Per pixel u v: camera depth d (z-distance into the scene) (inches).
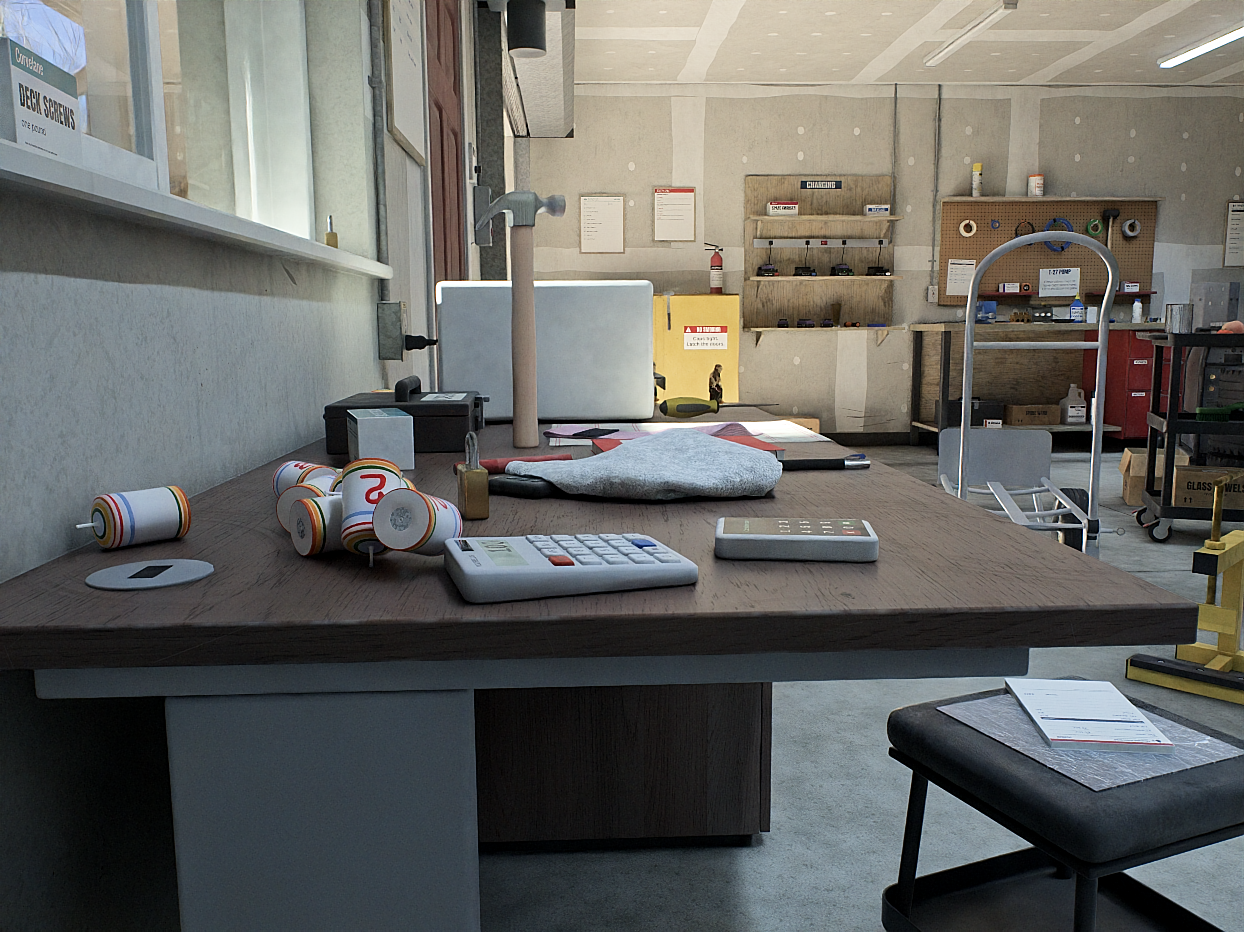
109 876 30.65
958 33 229.51
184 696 23.15
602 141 278.59
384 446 43.40
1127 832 41.05
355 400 52.19
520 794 66.98
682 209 281.59
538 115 234.07
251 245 42.82
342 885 23.90
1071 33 231.76
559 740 66.58
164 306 35.38
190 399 37.67
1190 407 232.70
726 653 21.91
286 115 68.47
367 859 23.84
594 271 283.42
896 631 21.99
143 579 24.68
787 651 21.96
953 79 274.84
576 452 49.46
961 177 284.42
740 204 282.68
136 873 32.53
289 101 68.35
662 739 66.89
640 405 63.91
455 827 23.83
